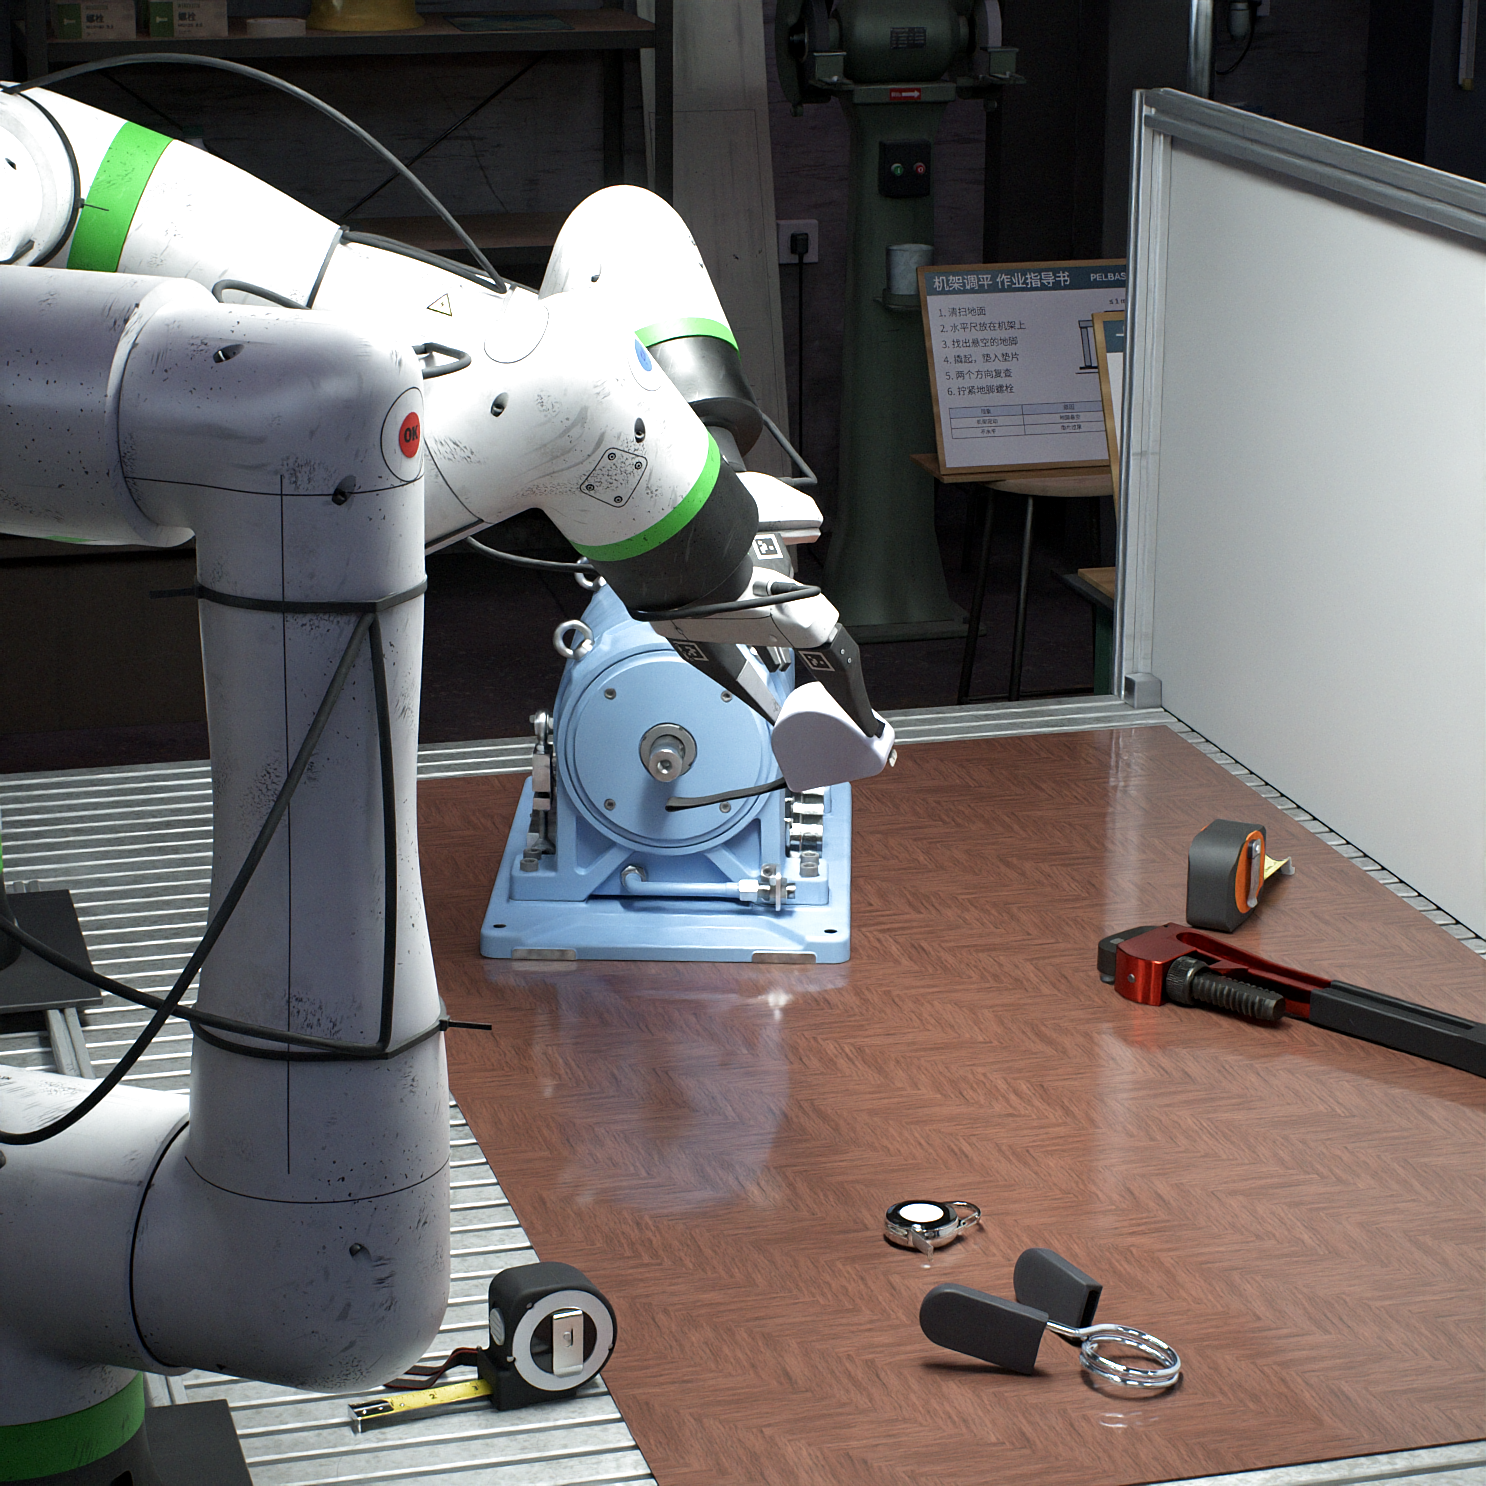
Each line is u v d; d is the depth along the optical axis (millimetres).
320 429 1627
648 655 2798
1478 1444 2064
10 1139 1709
